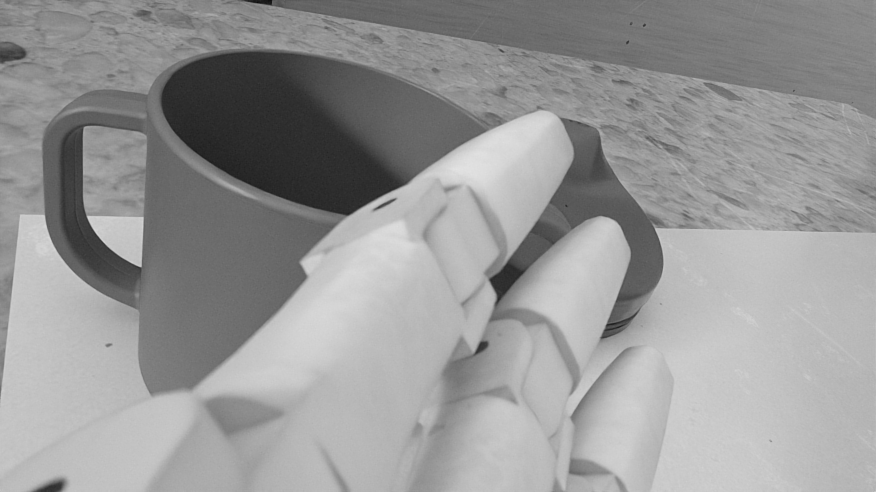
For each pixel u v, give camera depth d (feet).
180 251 0.418
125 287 0.543
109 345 0.546
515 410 0.214
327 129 0.612
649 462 0.292
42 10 1.045
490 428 0.204
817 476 0.666
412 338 0.165
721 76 3.078
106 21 1.081
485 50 1.569
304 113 0.598
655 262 0.771
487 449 0.196
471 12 2.375
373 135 0.614
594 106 1.459
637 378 0.317
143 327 0.500
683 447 0.644
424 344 0.169
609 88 1.609
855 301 1.022
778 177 1.425
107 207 0.697
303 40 1.272
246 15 1.294
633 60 2.809
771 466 0.658
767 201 1.285
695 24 2.823
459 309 0.194
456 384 0.231
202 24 1.190
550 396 0.248
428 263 0.187
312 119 0.603
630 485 0.272
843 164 1.658
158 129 0.400
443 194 0.218
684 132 1.494
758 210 1.232
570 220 0.783
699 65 2.979
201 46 1.109
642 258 0.770
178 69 0.472
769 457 0.668
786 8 2.976
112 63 0.966
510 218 0.245
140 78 0.953
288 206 0.370
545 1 2.467
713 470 0.630
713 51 2.961
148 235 0.453
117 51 1.003
